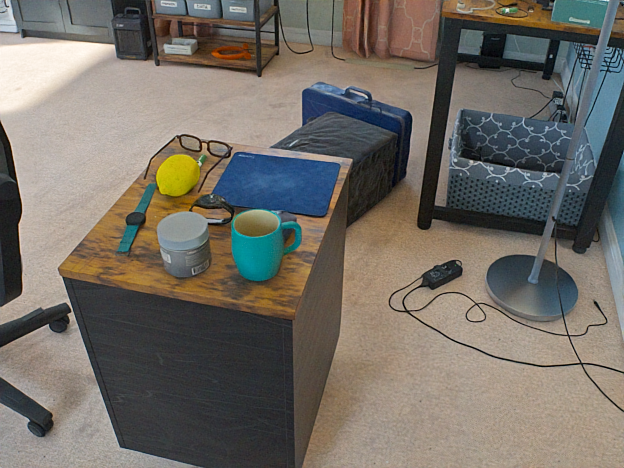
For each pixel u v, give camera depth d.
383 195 2.167
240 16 2.910
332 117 2.163
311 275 0.998
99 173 2.283
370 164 1.993
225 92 2.898
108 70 3.089
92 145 2.455
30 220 2.030
